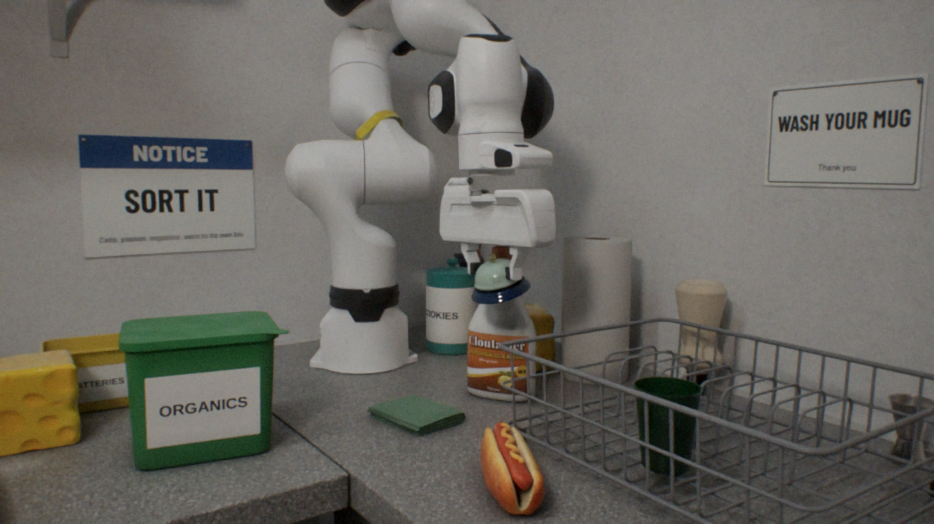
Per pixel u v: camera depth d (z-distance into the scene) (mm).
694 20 1158
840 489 793
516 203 919
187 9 1266
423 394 1102
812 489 792
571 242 1161
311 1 1390
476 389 1088
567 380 1182
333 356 1227
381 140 1215
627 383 1171
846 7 963
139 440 819
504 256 1060
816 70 1001
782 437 945
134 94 1231
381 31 1309
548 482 800
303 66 1392
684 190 1191
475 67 925
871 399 841
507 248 1062
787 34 1033
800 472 836
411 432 945
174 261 1293
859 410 981
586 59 1356
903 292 926
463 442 912
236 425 855
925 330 908
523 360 1056
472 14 1142
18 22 1129
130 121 1231
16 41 1130
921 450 856
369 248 1203
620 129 1296
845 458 819
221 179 1323
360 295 1205
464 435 935
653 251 1250
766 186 1072
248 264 1368
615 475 820
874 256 953
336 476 813
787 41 1033
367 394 1102
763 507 749
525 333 1054
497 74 922
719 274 1146
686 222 1191
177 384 822
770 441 599
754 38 1075
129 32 1218
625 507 744
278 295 1407
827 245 1003
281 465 842
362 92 1248
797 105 1024
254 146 1353
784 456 883
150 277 1273
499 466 735
